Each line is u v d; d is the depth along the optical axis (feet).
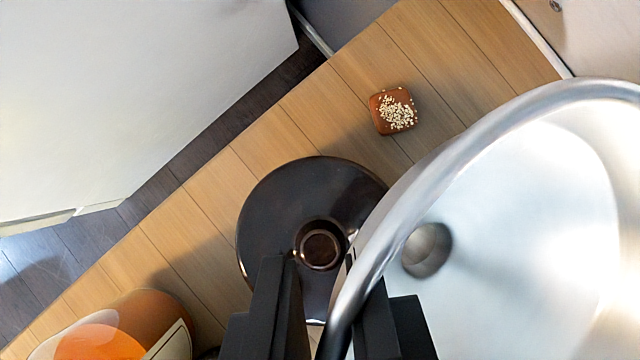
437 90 1.013
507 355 0.487
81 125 2.076
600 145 0.390
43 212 2.625
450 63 1.011
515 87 1.005
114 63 1.831
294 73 3.982
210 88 3.075
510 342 0.491
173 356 0.843
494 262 0.513
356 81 1.021
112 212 4.064
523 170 0.437
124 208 4.058
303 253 0.689
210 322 1.040
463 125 1.011
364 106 1.021
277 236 0.741
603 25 0.767
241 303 1.036
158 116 2.784
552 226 0.473
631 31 0.709
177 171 4.034
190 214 1.039
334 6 2.551
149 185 4.046
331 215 0.735
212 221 1.037
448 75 1.012
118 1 1.486
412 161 1.017
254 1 2.347
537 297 0.493
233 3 2.185
